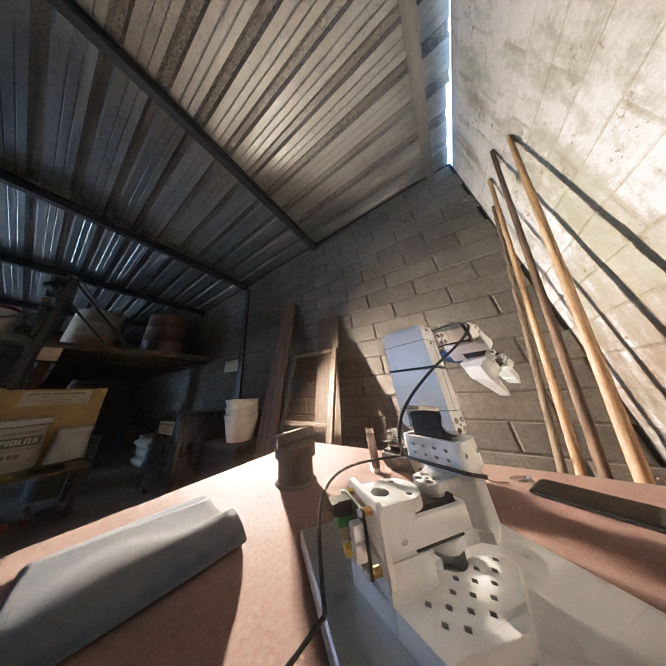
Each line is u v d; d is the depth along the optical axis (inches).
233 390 98.54
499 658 3.38
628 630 3.89
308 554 6.12
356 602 4.67
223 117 51.05
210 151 54.53
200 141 52.27
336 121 53.78
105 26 37.70
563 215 30.53
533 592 4.68
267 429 60.16
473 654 3.35
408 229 67.66
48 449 63.61
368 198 76.14
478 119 42.42
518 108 31.31
